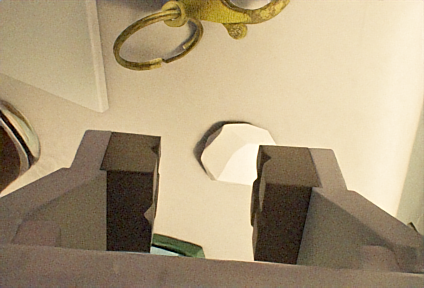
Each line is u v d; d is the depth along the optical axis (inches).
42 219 3.49
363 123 9.53
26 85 14.09
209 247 13.67
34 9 11.91
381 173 10.05
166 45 10.93
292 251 4.30
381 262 3.28
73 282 2.48
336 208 3.81
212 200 12.67
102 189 3.96
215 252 13.65
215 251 13.63
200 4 9.00
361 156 9.92
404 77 8.89
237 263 2.74
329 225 3.91
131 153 4.17
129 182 4.00
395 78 8.90
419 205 23.08
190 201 13.11
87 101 12.62
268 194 4.05
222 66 10.48
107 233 4.22
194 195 12.92
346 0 8.54
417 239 3.51
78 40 11.70
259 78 10.18
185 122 11.79
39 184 3.68
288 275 2.68
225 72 10.52
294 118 10.24
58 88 12.93
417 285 2.70
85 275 2.52
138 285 2.50
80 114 13.56
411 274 2.81
